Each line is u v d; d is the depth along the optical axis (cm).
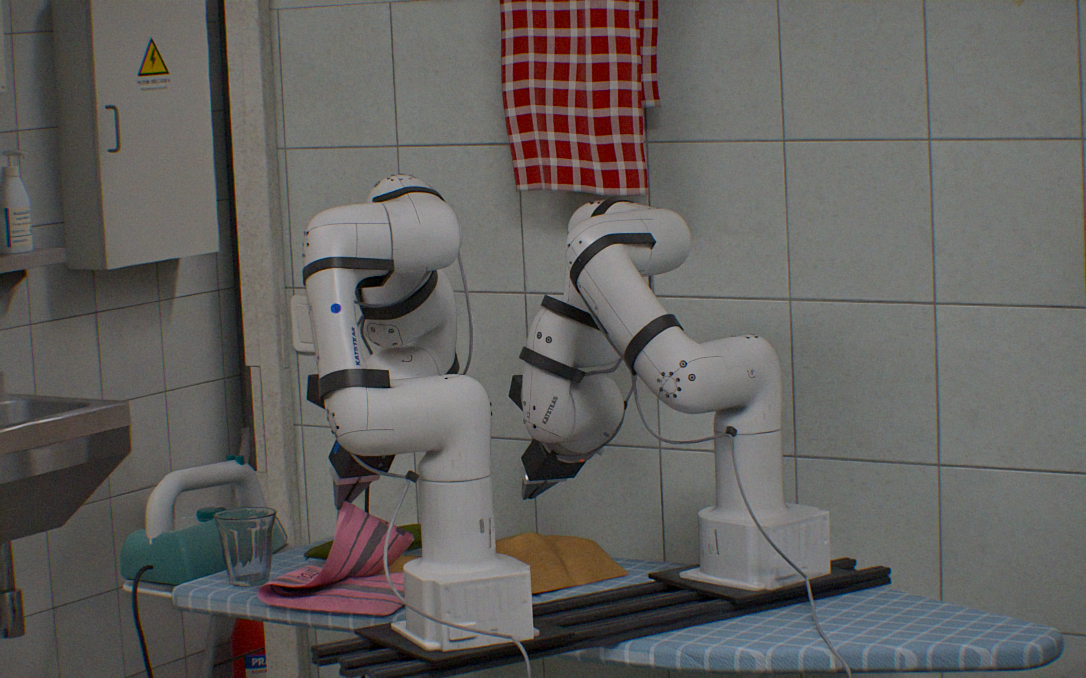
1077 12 283.8
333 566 300.5
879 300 303.8
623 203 297.9
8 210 487.2
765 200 310.8
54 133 508.8
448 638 262.0
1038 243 290.8
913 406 303.1
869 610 281.0
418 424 262.6
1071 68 285.3
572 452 308.2
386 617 291.4
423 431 263.1
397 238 267.6
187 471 322.4
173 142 522.7
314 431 356.9
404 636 269.6
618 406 304.5
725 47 310.9
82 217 509.0
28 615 506.9
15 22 497.8
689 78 314.4
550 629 269.6
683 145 316.3
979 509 299.9
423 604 263.5
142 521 535.5
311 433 357.3
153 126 517.3
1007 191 292.1
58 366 512.4
